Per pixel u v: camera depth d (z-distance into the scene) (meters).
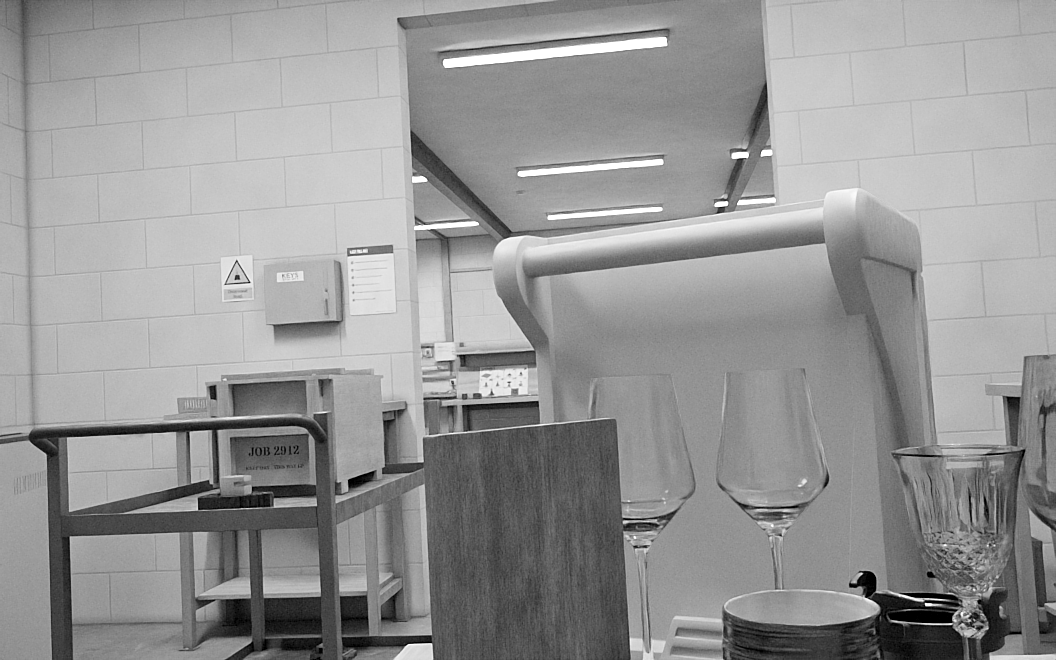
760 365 2.041
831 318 1.968
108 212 4.487
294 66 4.398
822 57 4.079
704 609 2.102
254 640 2.915
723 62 7.137
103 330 4.461
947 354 3.951
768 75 4.183
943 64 4.010
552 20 6.121
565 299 2.276
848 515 1.950
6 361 4.324
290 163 4.378
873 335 1.953
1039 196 3.933
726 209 12.242
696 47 6.776
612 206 12.842
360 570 4.240
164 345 4.417
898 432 2.109
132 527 1.960
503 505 0.559
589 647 0.599
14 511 2.474
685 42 6.662
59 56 4.561
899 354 2.093
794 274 2.006
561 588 0.587
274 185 4.383
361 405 2.610
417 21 4.400
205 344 4.390
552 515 0.586
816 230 1.863
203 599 3.912
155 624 4.330
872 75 4.047
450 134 8.737
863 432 1.916
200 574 4.339
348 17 4.375
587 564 0.604
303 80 4.389
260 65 4.421
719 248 1.968
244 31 4.440
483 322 8.591
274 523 1.920
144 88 4.494
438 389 14.580
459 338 8.613
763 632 0.596
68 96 4.544
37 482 2.688
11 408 4.338
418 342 4.372
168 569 4.360
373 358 4.280
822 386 1.977
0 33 4.422
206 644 3.923
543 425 0.587
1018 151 3.953
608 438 0.627
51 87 4.559
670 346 2.143
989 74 3.983
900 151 4.016
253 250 4.381
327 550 1.902
